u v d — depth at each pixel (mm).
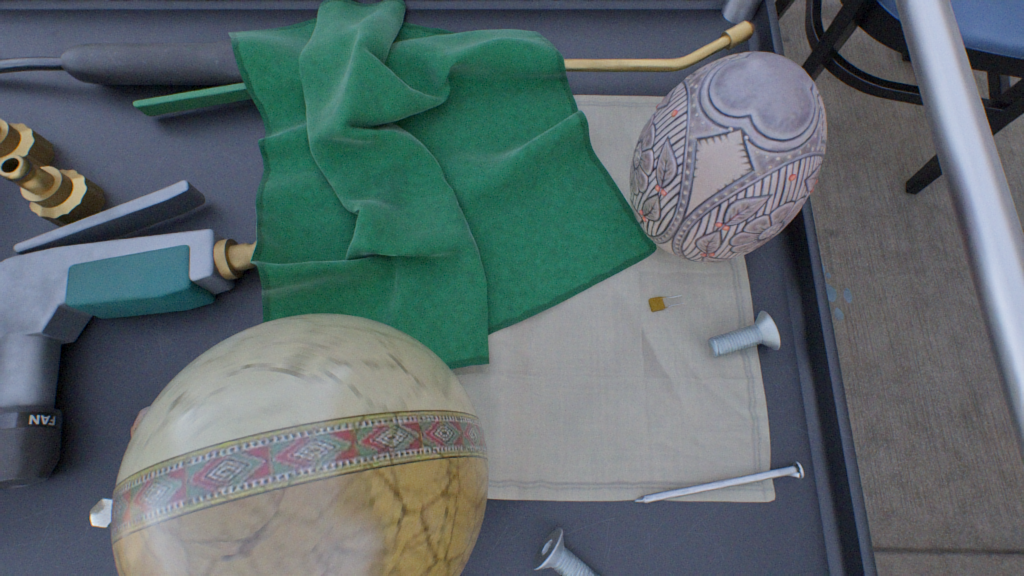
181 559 141
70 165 361
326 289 319
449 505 172
